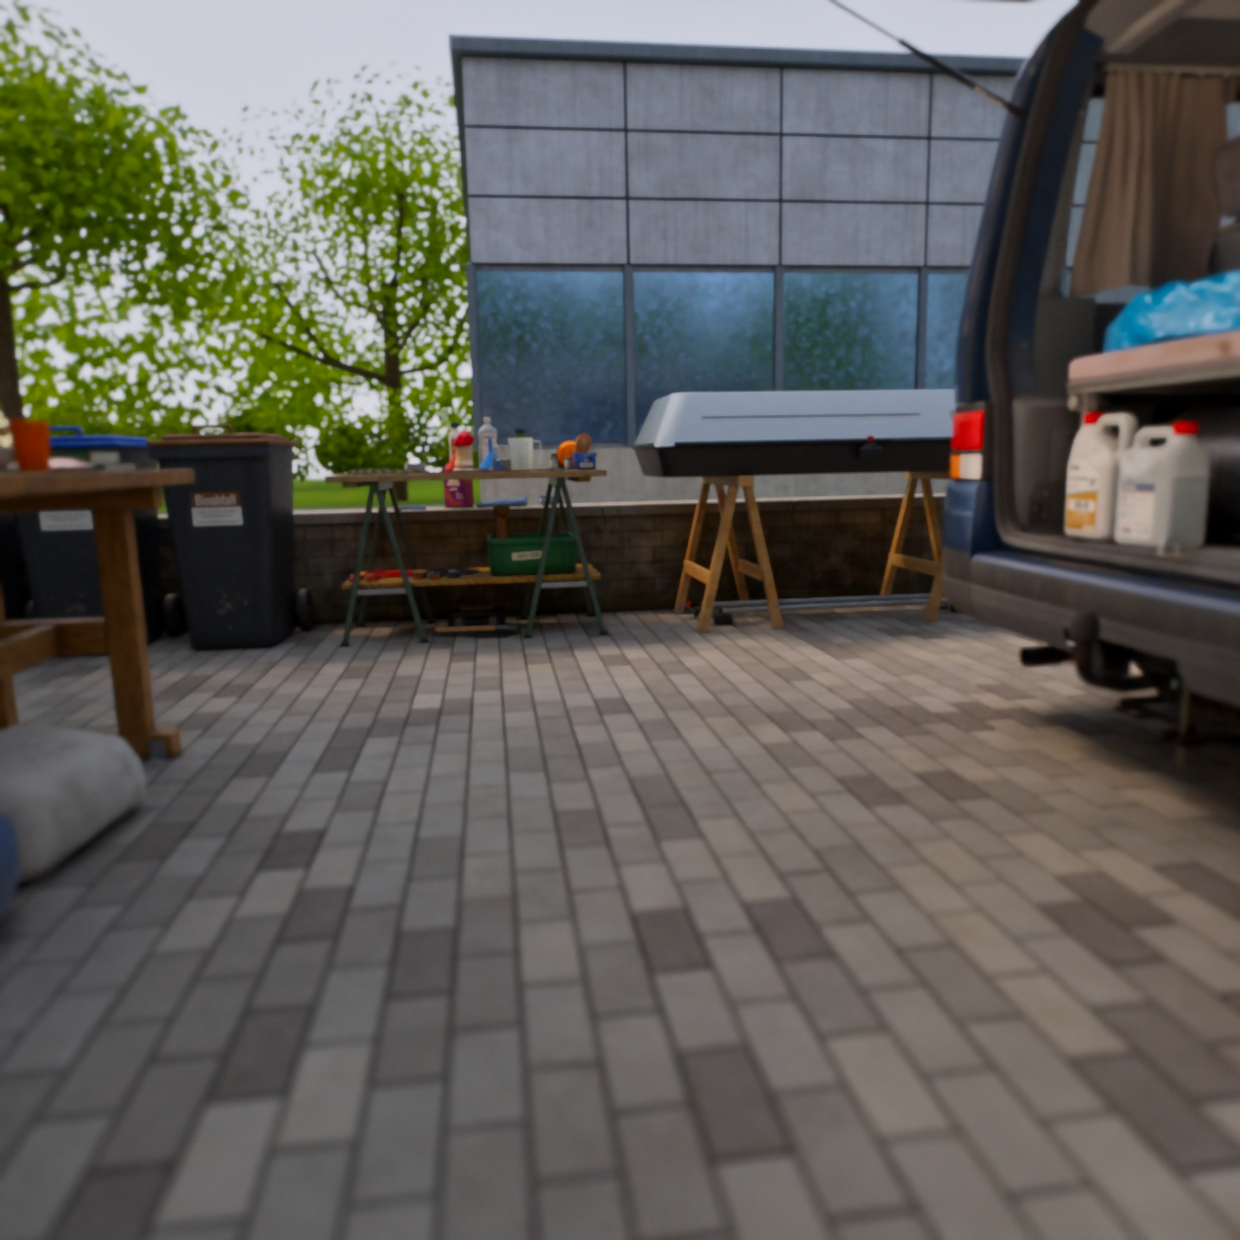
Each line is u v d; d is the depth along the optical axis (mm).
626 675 3449
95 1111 1160
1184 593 1834
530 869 1822
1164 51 2466
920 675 3352
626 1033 1296
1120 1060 1216
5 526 4134
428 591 4768
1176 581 1978
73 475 1908
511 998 1385
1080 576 2143
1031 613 2333
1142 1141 1072
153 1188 1034
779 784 2266
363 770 2436
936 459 4221
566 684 3330
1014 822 2003
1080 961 1453
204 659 3901
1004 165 2583
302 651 4024
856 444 4134
